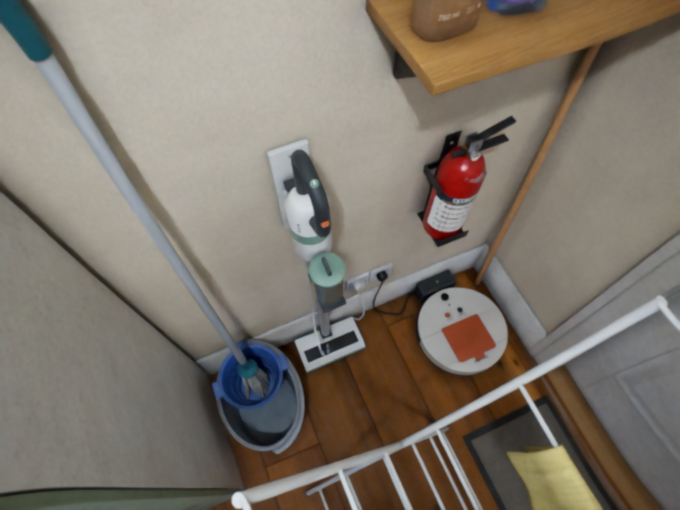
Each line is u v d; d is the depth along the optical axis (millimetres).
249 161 818
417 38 584
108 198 756
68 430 570
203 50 601
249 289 1252
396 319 1767
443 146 1030
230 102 692
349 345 1674
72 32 511
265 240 1068
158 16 537
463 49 572
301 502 1479
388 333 1742
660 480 1386
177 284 1077
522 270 1559
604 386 1466
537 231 1399
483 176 991
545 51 571
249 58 640
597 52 952
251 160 818
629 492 1462
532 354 1668
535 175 1243
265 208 959
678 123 848
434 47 575
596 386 1508
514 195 1443
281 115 756
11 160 617
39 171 652
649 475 1419
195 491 985
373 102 819
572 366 1607
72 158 658
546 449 677
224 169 810
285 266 1222
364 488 1494
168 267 1002
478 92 918
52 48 491
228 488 1300
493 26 593
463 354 1605
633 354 1284
